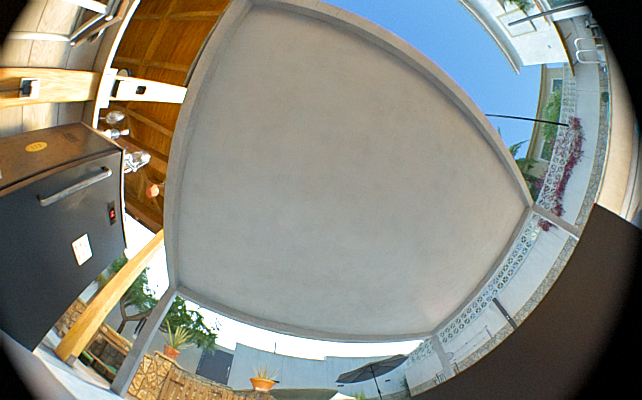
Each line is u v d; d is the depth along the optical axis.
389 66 0.415
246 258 0.637
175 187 0.494
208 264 0.654
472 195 0.560
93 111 0.398
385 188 0.548
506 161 0.463
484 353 2.337
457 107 0.443
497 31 2.568
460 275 0.731
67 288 0.169
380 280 0.688
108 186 0.372
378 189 0.549
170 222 0.536
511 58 3.052
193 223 0.588
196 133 0.481
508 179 0.531
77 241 0.241
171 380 1.044
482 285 0.764
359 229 0.597
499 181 0.536
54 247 0.142
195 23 1.412
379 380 5.703
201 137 0.487
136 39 1.316
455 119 0.460
